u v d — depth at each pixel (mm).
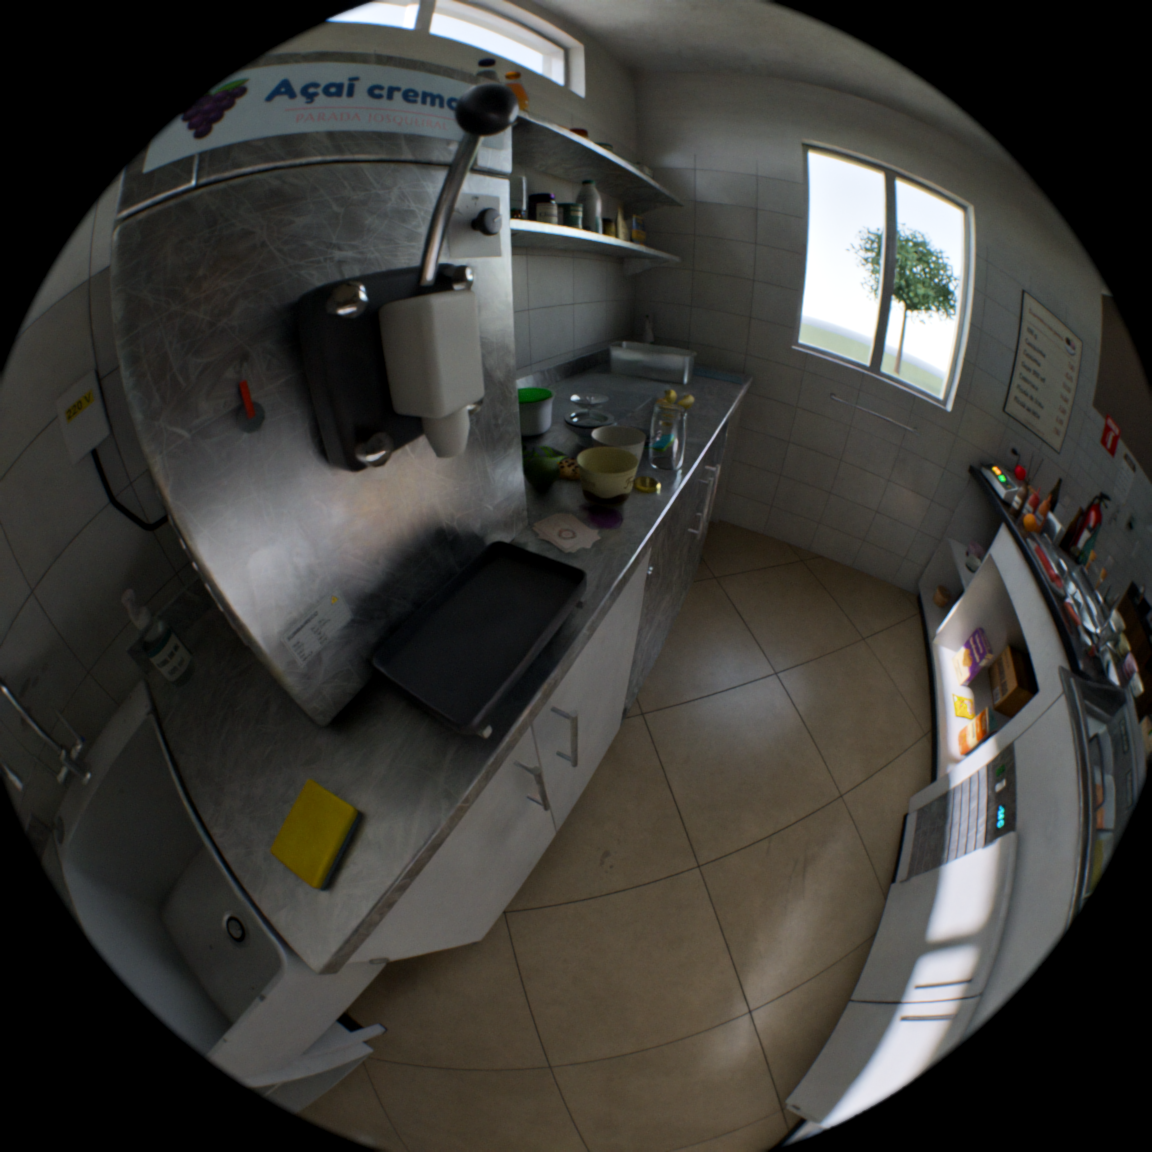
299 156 106
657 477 820
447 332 231
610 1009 602
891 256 918
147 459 141
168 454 154
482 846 477
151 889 228
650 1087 335
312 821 288
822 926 702
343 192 164
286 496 265
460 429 293
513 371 471
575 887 927
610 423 885
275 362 208
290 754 362
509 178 723
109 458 265
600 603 554
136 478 332
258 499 241
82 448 189
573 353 1432
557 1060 447
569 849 1023
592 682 690
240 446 210
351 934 219
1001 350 762
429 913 381
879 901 698
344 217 183
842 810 1009
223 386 176
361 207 188
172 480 164
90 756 226
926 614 1517
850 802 1024
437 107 154
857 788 1059
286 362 216
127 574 351
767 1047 382
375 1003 529
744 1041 429
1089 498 635
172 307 106
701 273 1460
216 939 257
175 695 385
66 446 155
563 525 683
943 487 1381
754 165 918
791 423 1722
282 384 222
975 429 1099
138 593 380
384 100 111
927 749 1096
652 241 1448
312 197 146
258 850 260
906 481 1509
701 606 1777
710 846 1001
